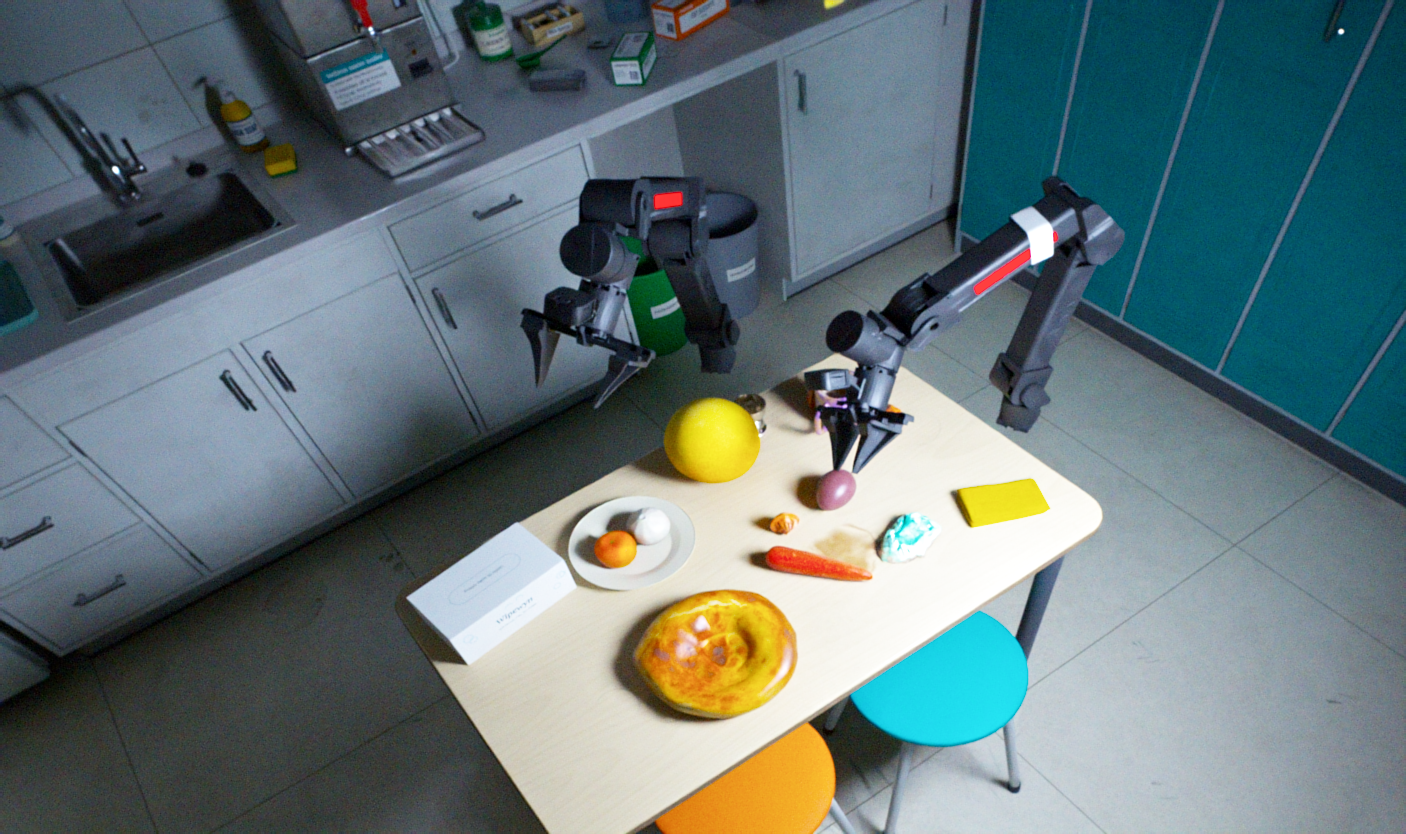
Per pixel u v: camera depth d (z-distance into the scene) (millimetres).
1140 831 1831
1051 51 2230
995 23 2311
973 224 2813
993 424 2507
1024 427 1499
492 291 2235
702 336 1567
